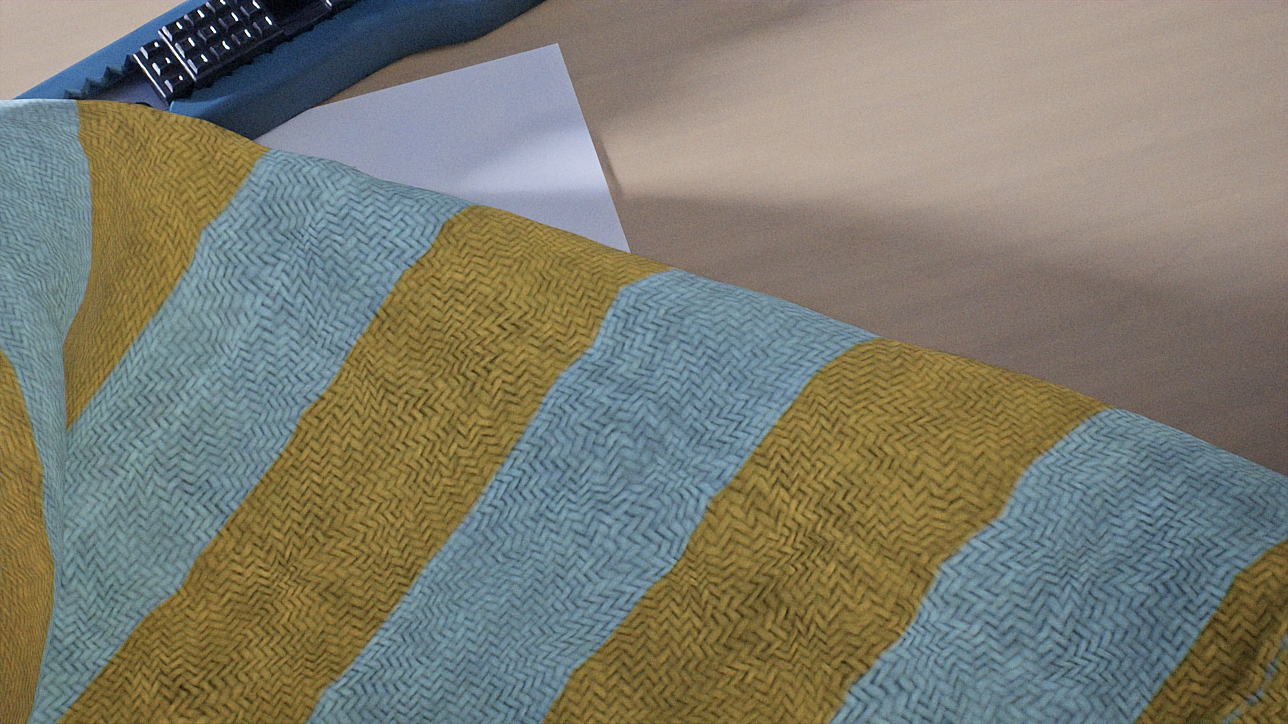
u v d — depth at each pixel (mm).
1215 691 253
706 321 282
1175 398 290
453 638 272
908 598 262
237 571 284
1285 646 253
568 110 315
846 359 277
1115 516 263
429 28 318
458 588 276
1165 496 263
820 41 318
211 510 288
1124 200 303
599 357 283
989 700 257
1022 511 265
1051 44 315
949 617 261
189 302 297
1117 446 268
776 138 311
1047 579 261
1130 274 298
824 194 307
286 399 293
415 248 295
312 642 277
